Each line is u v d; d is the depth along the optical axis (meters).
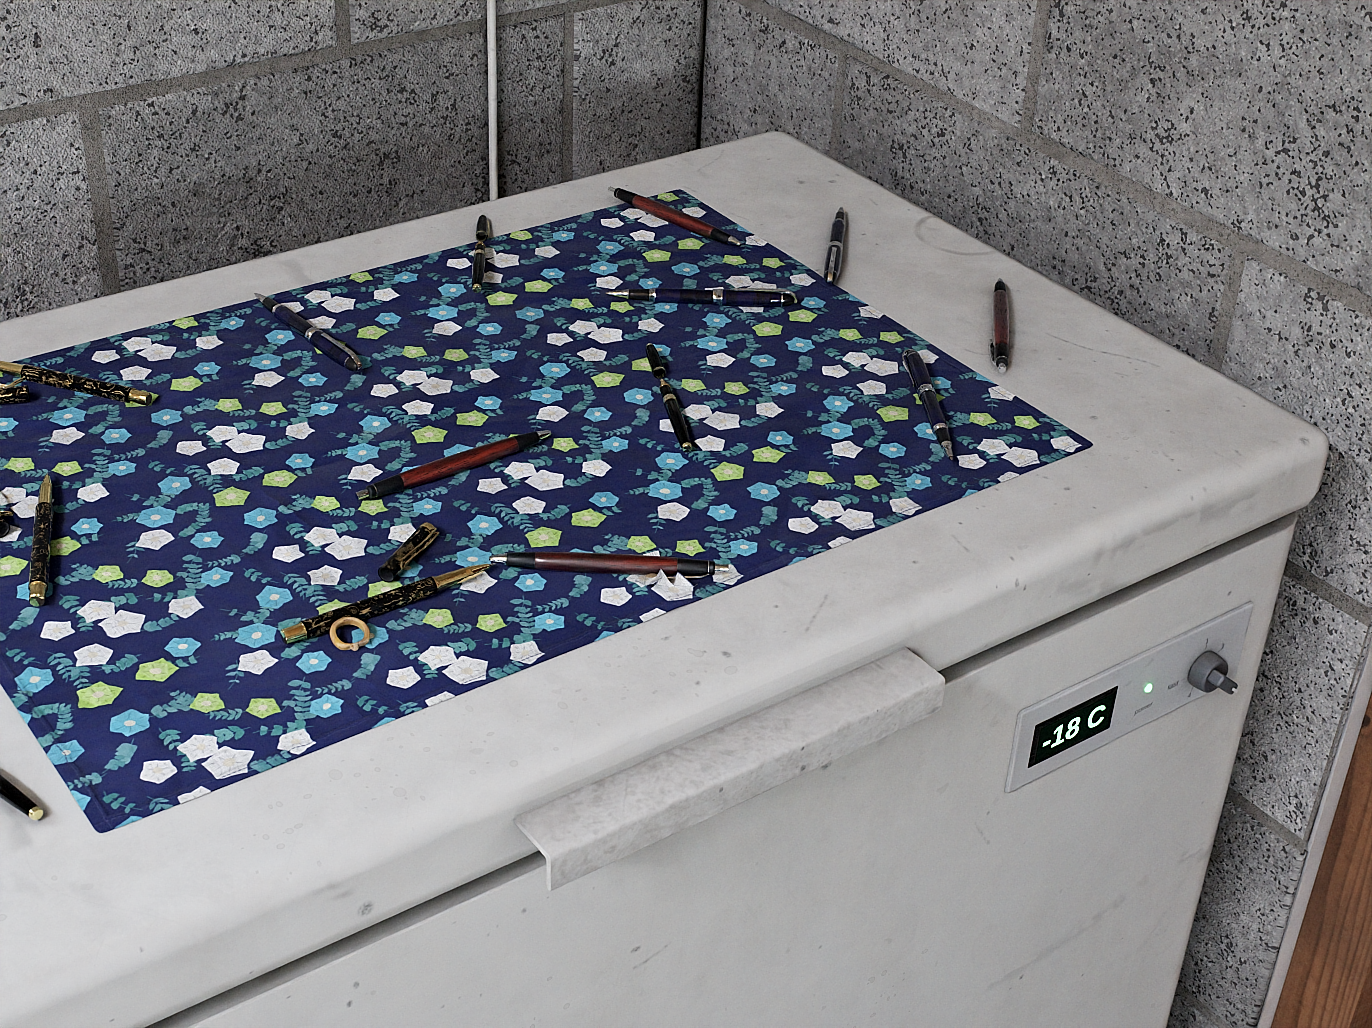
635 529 1.158
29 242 1.565
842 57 1.714
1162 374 1.345
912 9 1.619
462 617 1.079
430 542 1.119
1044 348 1.370
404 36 1.679
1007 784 1.257
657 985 1.133
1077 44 1.481
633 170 1.594
